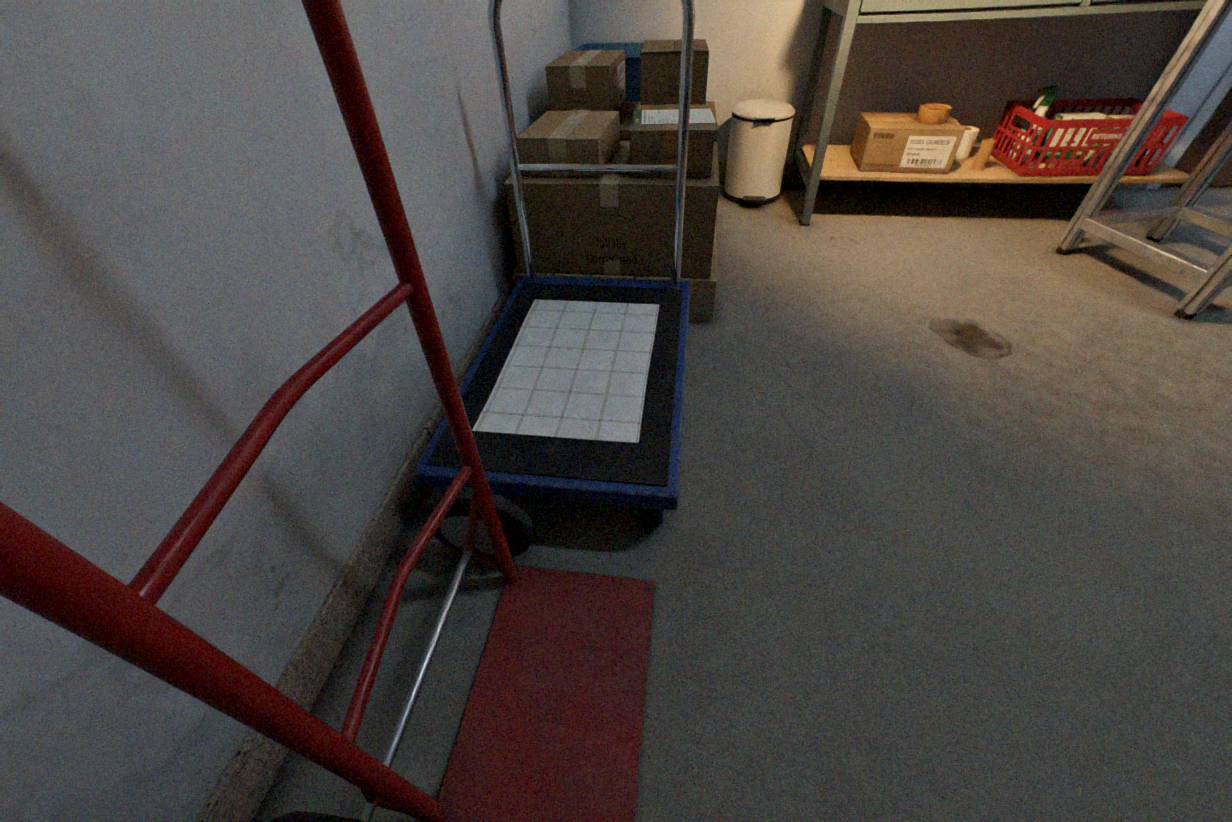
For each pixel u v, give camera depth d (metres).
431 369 0.580
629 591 0.911
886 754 0.720
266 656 0.704
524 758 0.723
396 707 0.784
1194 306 1.452
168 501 0.552
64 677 0.470
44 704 0.457
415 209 1.016
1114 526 0.982
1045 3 1.506
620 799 0.686
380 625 0.531
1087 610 0.864
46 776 0.463
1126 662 0.802
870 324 1.517
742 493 1.072
